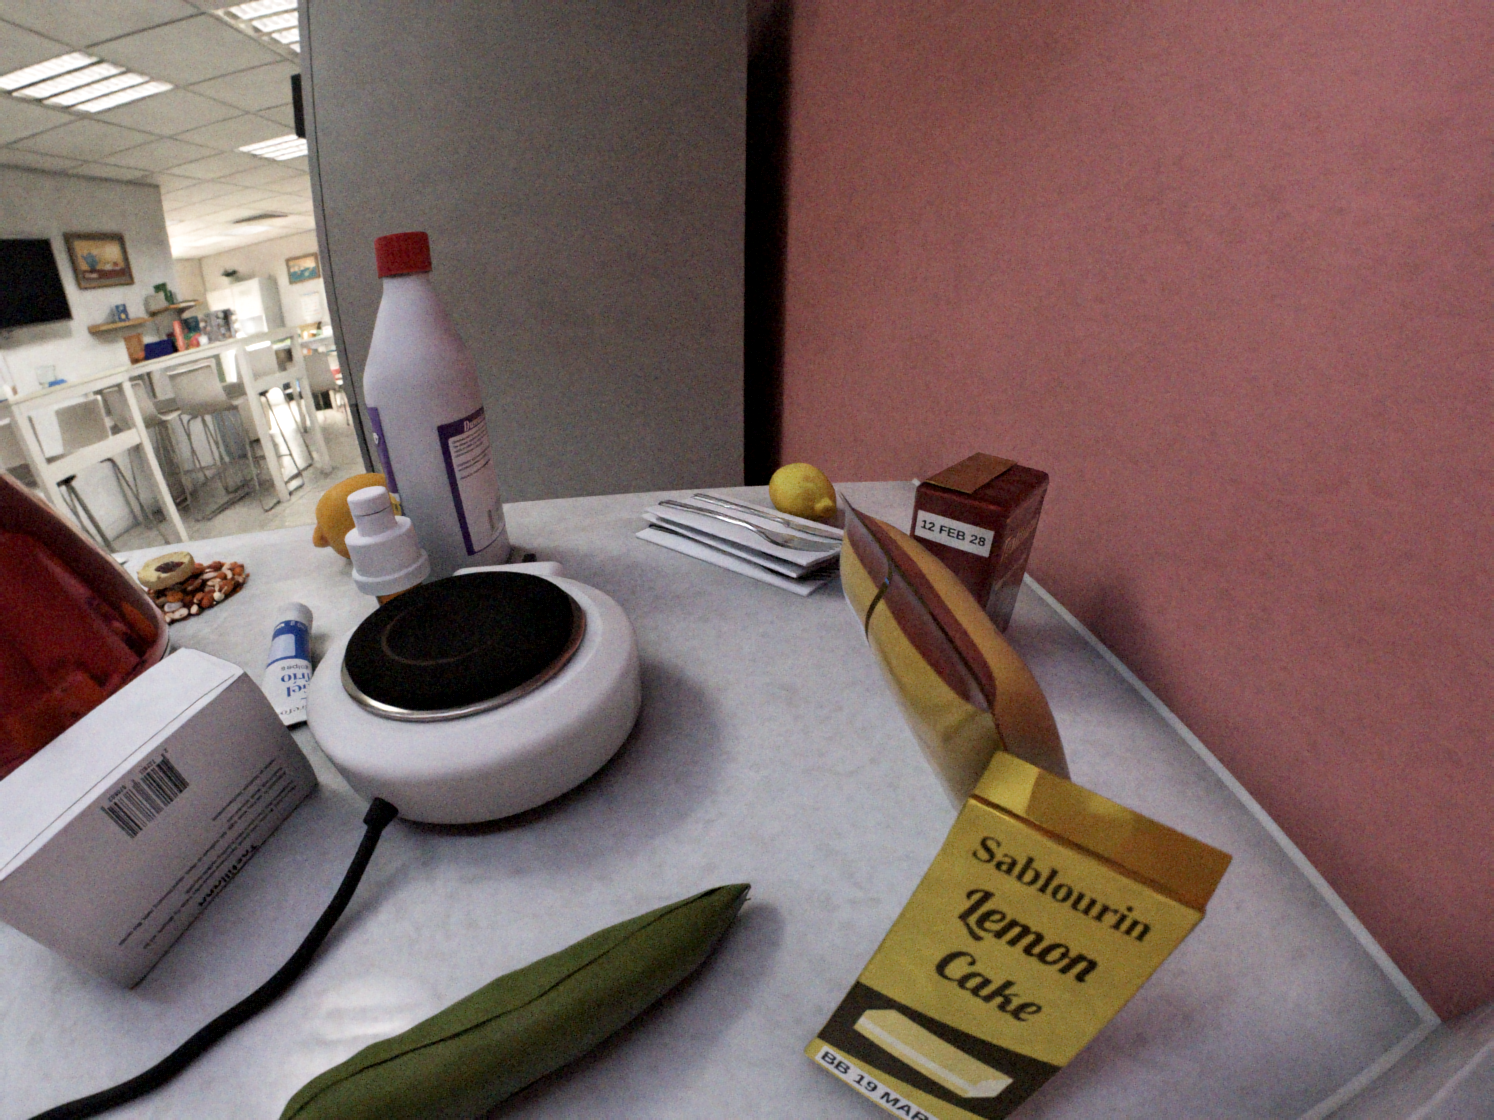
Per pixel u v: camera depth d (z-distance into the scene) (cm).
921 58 40.9
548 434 113.5
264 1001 13.7
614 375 109.3
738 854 22.1
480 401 37.3
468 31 65.0
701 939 16.8
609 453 118.5
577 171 85.2
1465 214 10.0
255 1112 10.5
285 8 114.2
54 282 179.8
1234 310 21.0
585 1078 13.9
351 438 425.4
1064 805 11.3
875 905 20.1
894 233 56.0
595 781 25.3
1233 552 23.9
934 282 49.8
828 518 51.6
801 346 100.8
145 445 176.8
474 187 82.8
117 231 220.3
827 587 40.9
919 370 56.3
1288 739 20.9
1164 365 26.3
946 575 17.3
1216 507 24.6
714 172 89.7
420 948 17.2
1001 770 12.2
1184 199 21.6
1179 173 21.2
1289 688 21.0
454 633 24.4
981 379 45.1
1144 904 9.5
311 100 64.8
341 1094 9.6
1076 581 36.7
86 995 11.8
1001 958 11.1
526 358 103.8
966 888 11.8
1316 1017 13.3
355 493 30.4
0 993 10.5
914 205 50.2
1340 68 11.6
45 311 178.6
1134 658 31.6
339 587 40.0
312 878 18.9
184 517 282.4
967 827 11.8
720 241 97.7
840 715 29.6
